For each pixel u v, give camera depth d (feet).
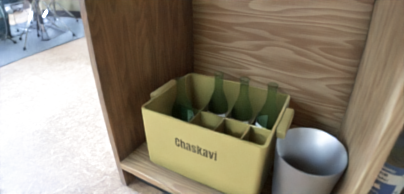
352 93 2.016
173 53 2.448
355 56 1.961
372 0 1.709
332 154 1.653
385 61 1.100
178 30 2.427
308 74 2.249
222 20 2.448
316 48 2.108
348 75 2.059
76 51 5.903
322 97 2.273
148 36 2.055
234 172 1.642
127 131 2.100
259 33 2.318
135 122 2.171
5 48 6.475
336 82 2.143
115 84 1.850
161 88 2.118
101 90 1.743
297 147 1.817
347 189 1.229
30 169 2.398
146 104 1.890
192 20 2.612
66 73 4.683
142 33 1.981
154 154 2.021
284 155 1.819
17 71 4.877
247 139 2.038
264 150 1.453
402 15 0.931
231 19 2.396
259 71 2.495
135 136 2.215
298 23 2.093
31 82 4.352
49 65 5.114
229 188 1.743
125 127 2.065
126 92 1.981
